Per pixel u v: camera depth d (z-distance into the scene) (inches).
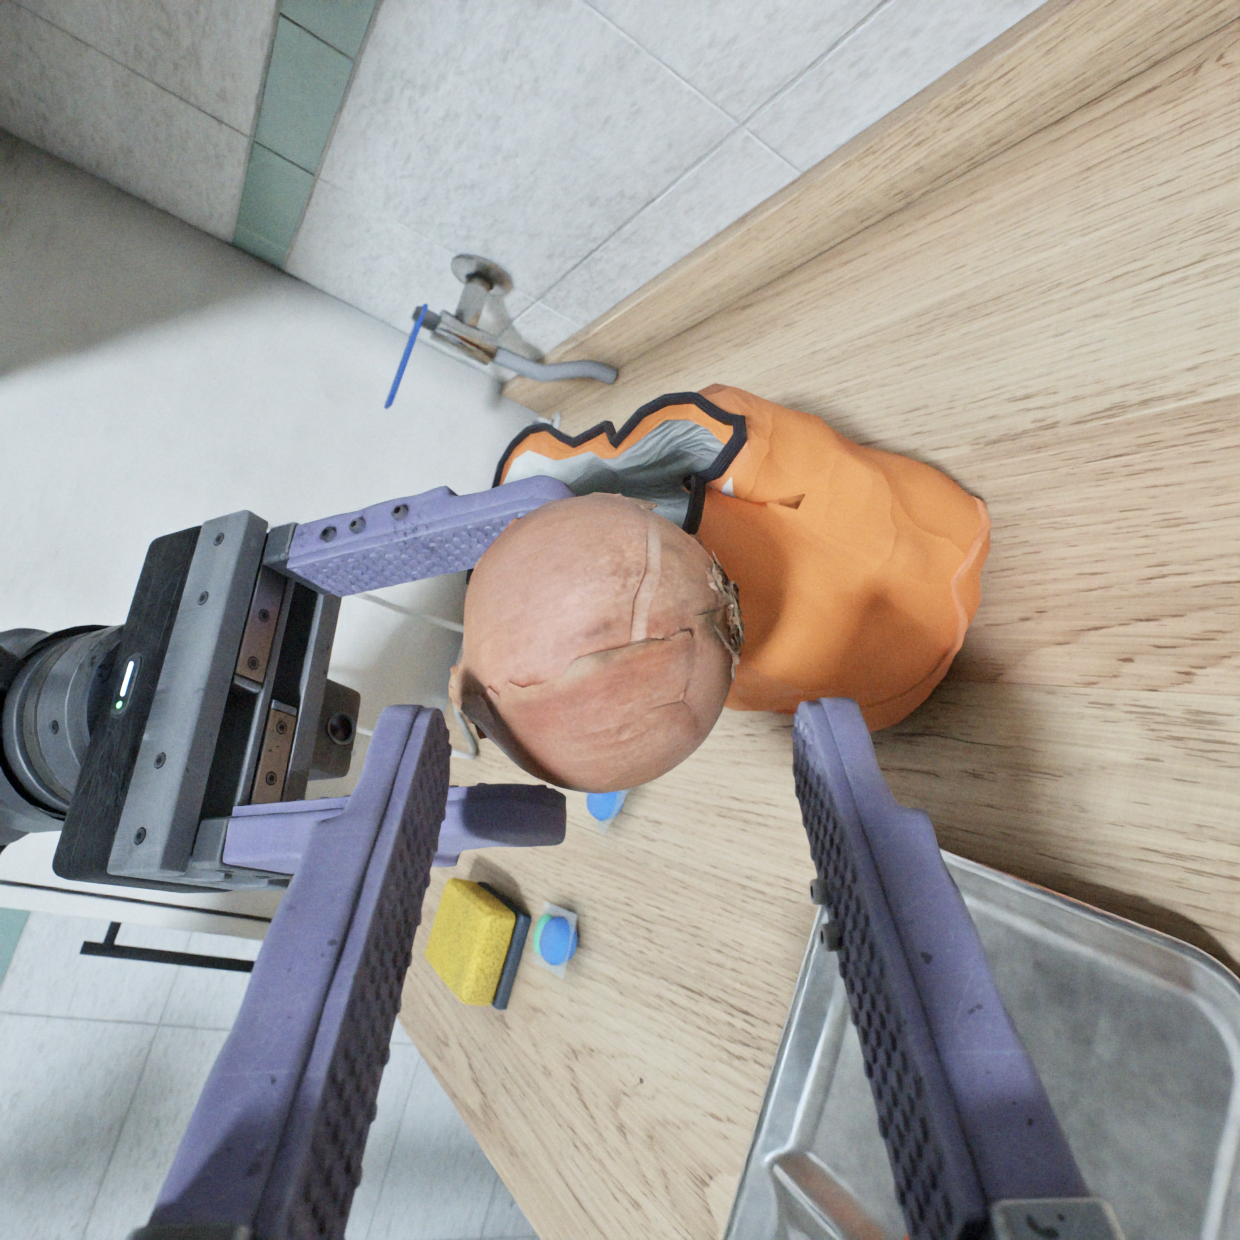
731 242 22.22
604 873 20.47
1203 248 12.57
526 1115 19.78
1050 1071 10.45
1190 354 12.17
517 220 24.93
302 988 4.43
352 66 20.57
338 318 33.03
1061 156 15.70
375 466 33.60
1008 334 15.30
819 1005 13.38
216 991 47.04
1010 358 15.06
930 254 17.98
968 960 4.60
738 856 16.65
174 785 8.81
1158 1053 9.55
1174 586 11.23
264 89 22.26
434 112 21.38
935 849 5.30
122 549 28.88
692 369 25.83
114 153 27.23
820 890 5.86
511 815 7.41
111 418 28.85
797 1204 12.50
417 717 6.42
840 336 19.77
